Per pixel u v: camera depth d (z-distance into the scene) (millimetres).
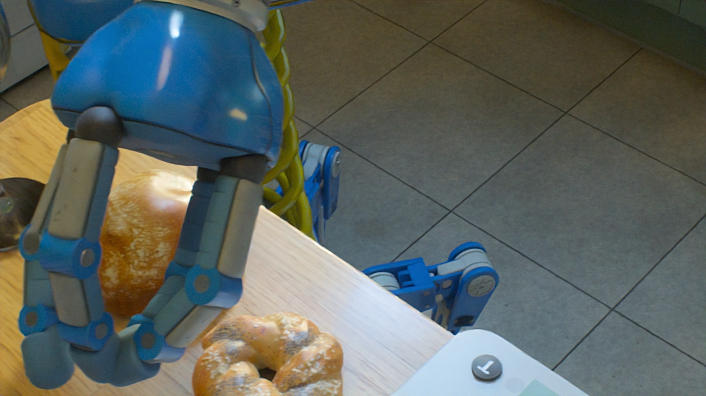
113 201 743
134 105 466
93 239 470
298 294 759
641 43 2332
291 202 1466
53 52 1291
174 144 474
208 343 710
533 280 1941
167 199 737
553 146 2156
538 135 2178
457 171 2124
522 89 2268
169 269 543
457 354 697
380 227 2040
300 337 698
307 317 745
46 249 468
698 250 1967
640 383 1792
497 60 2331
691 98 2225
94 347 483
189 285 485
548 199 2065
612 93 2246
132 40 484
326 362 689
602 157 2129
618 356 1828
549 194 2073
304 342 697
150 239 723
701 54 2245
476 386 681
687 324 1863
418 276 1632
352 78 2316
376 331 735
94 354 487
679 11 2151
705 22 2117
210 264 482
